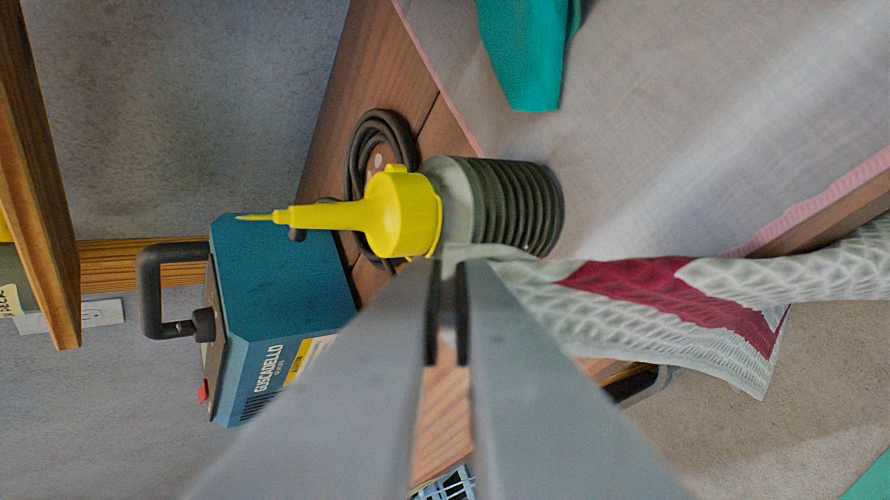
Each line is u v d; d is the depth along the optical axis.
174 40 0.393
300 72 0.464
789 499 0.936
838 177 0.125
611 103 0.181
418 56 0.299
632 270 0.119
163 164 0.491
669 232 0.165
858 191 0.122
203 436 1.249
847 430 0.850
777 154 0.136
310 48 0.447
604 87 0.183
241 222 0.395
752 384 0.309
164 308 0.703
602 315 0.133
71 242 0.442
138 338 0.742
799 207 0.133
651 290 0.123
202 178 0.526
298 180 0.588
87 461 1.081
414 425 0.051
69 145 0.434
